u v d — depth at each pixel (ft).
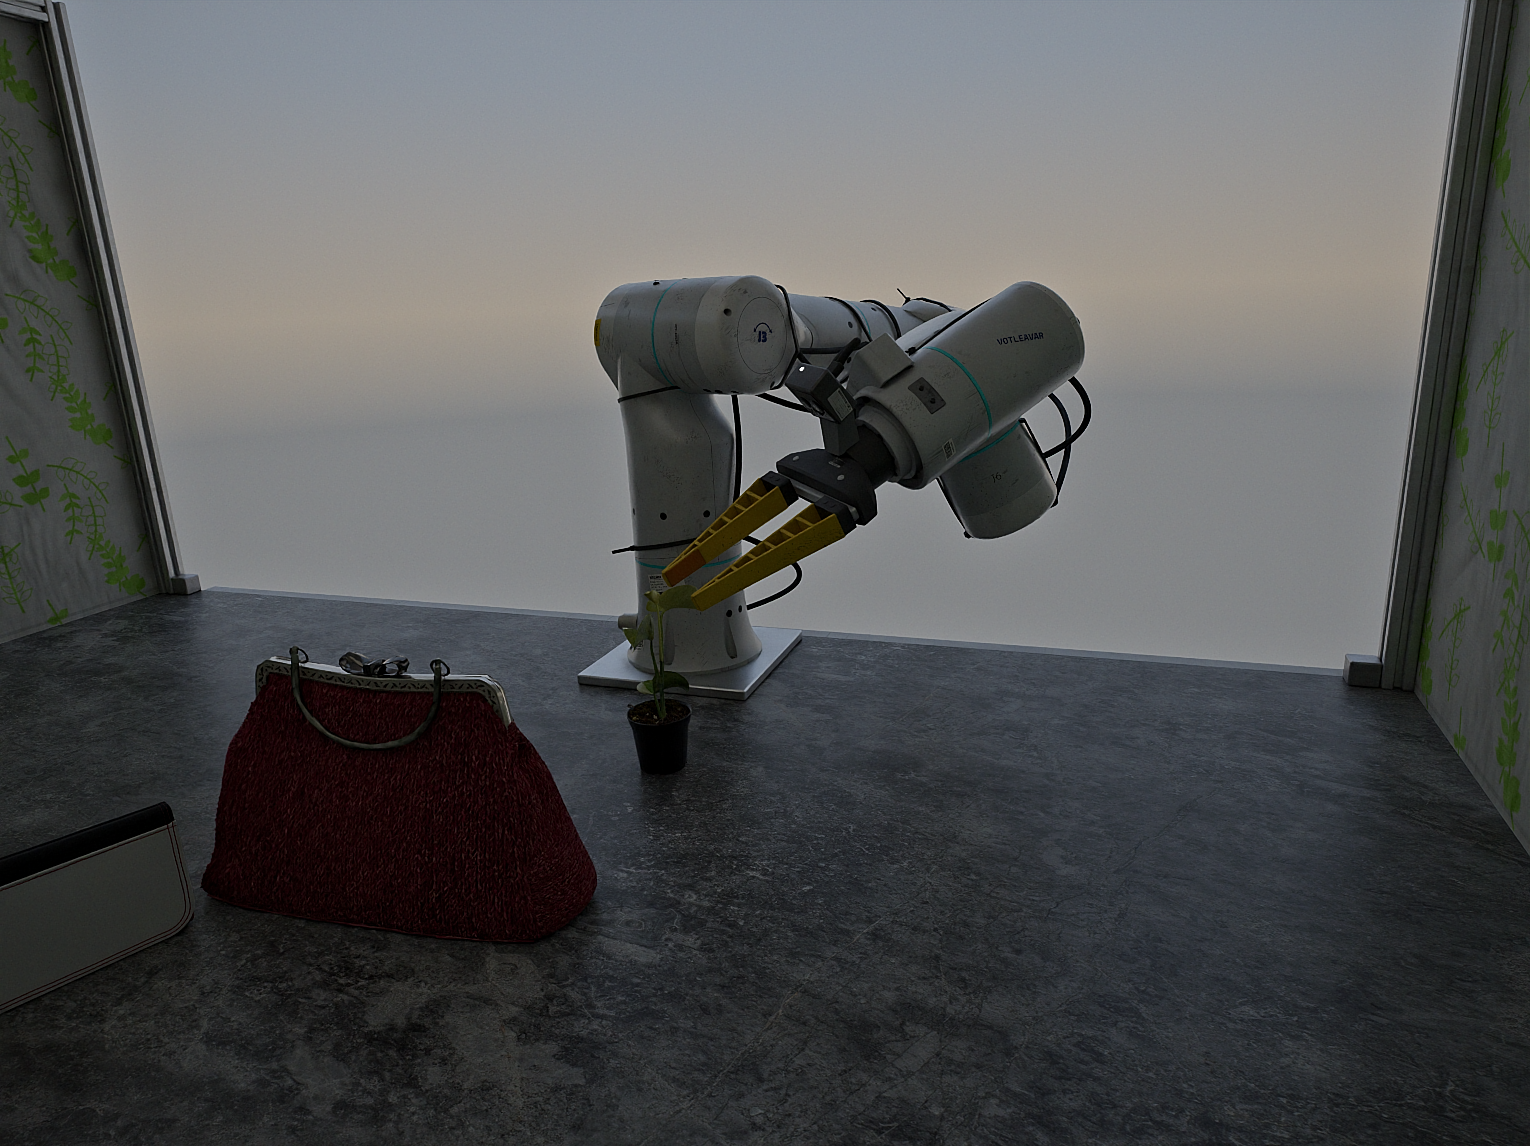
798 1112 1.686
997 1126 1.641
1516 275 2.601
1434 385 3.022
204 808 2.831
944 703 3.339
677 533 3.492
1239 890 2.247
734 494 3.544
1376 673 3.300
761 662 3.678
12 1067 1.865
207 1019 1.972
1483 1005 1.865
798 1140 1.630
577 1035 1.886
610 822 2.660
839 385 2.488
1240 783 2.725
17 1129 1.720
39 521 4.541
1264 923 2.129
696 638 3.587
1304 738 2.975
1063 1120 1.647
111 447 4.847
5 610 4.421
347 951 2.165
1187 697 3.304
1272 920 2.137
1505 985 1.914
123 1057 1.879
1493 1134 1.586
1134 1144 1.595
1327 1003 1.887
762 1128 1.656
